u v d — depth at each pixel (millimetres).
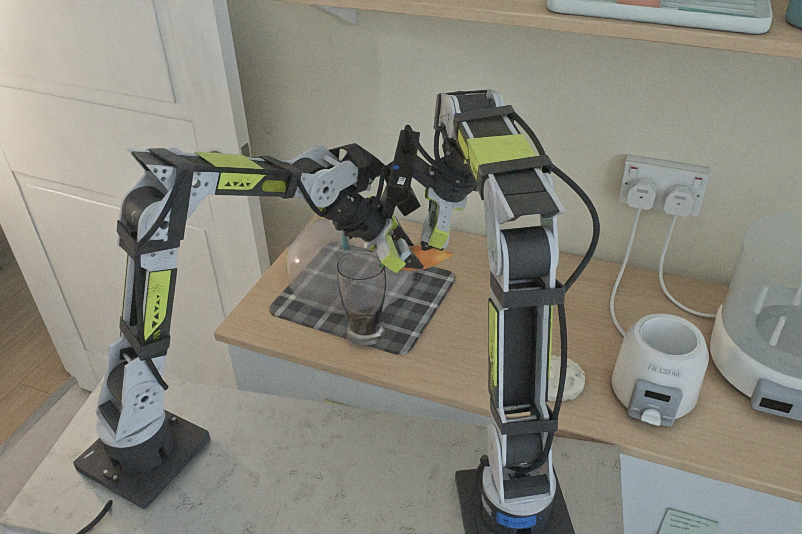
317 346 1226
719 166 1235
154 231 807
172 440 1025
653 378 1029
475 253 1436
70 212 1751
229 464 1018
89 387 2274
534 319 822
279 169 959
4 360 2419
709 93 1168
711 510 1074
